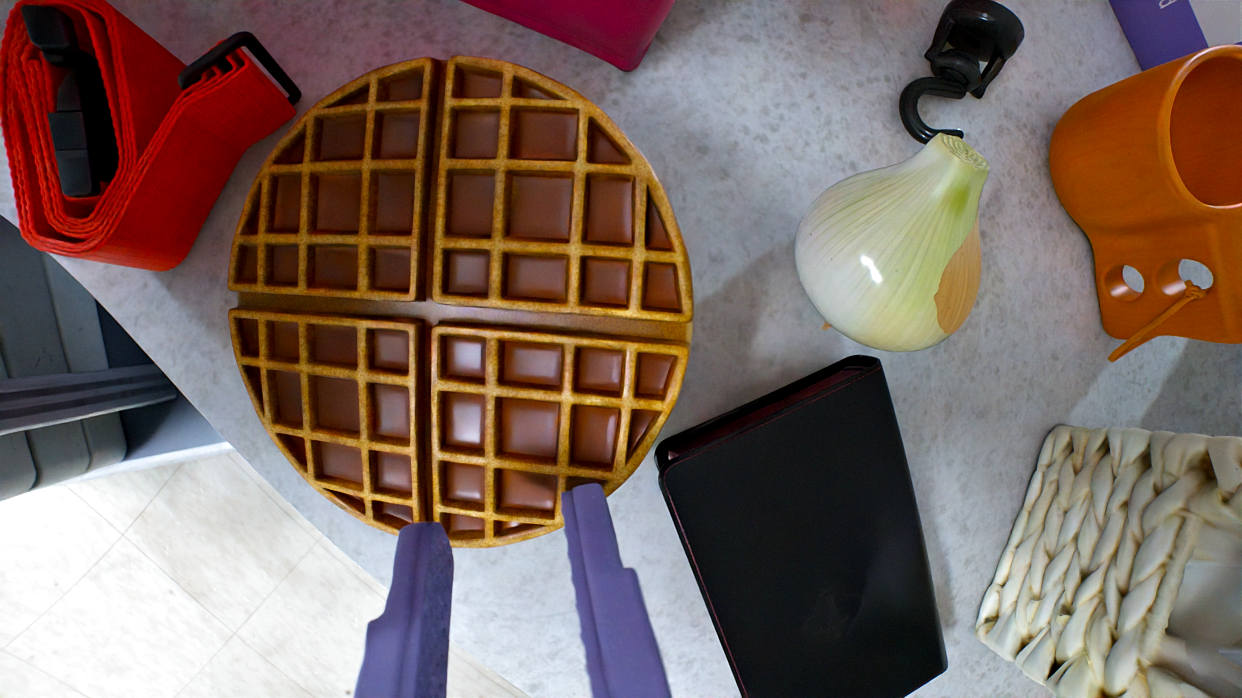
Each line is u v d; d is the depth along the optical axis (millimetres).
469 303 184
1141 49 291
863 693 239
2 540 876
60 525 891
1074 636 227
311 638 990
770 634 227
